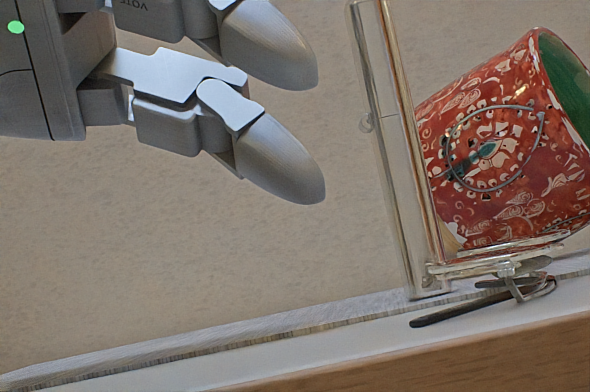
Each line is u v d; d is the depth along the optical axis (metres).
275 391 0.354
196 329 0.870
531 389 0.351
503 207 0.676
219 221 0.872
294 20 0.874
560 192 0.670
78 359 0.717
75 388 0.479
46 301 0.876
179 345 0.613
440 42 0.869
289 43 0.504
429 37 0.869
